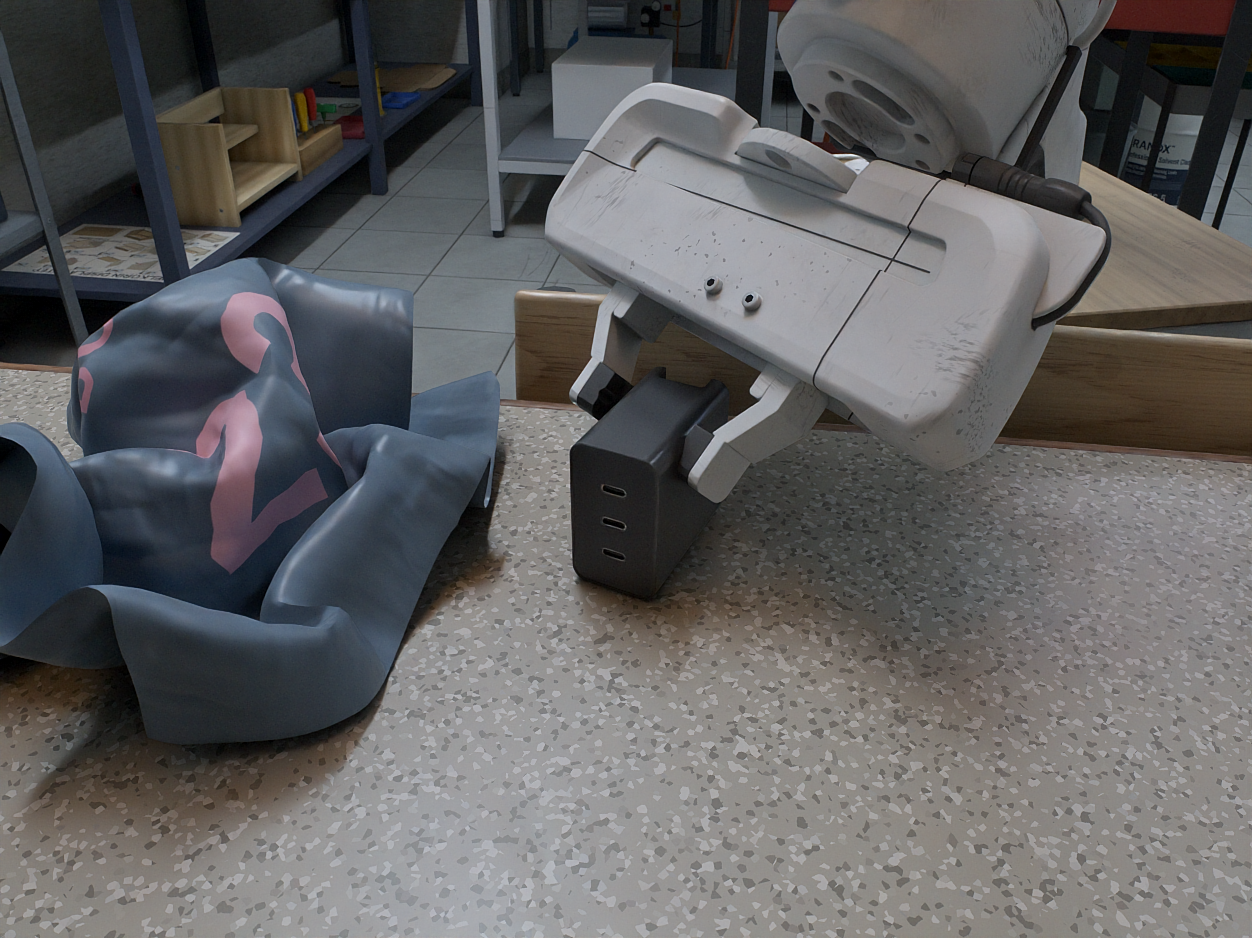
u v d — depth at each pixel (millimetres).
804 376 300
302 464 320
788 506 388
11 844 254
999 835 261
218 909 240
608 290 2443
